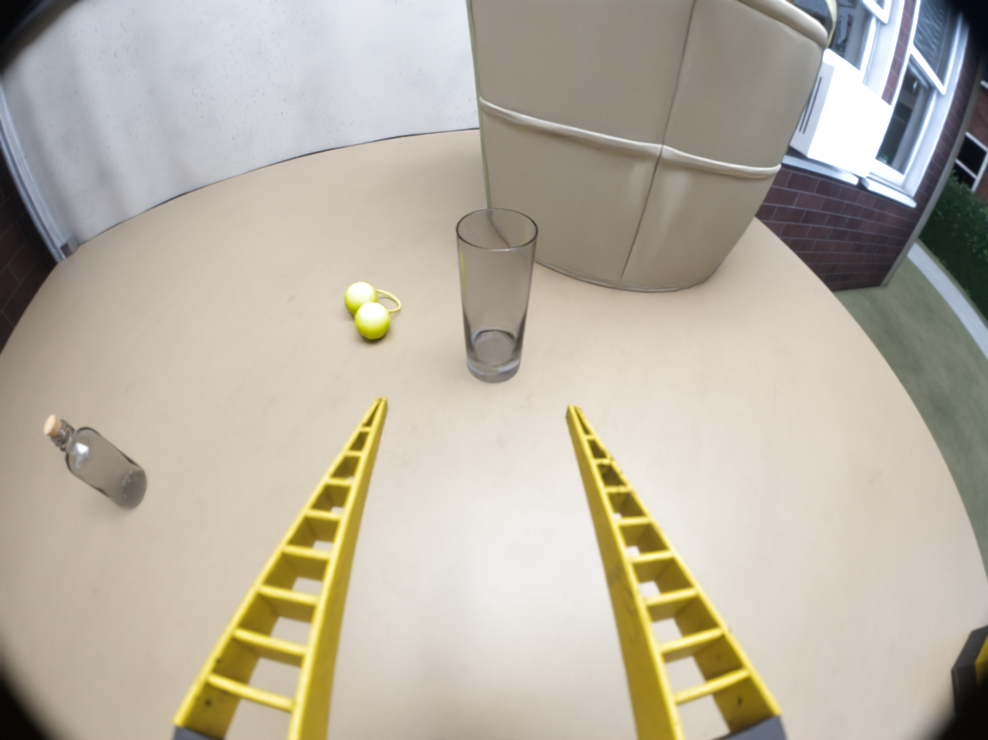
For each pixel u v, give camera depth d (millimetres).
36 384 258
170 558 179
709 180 238
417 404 269
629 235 297
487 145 329
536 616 181
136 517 192
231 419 254
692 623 69
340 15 422
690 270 329
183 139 482
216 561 185
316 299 339
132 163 460
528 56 215
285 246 401
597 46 182
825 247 1292
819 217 1133
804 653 141
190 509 205
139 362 288
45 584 125
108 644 121
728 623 167
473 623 178
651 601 68
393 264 372
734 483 227
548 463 242
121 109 368
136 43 290
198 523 199
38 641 86
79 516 177
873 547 176
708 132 207
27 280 470
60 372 274
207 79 416
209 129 491
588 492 109
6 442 196
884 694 92
